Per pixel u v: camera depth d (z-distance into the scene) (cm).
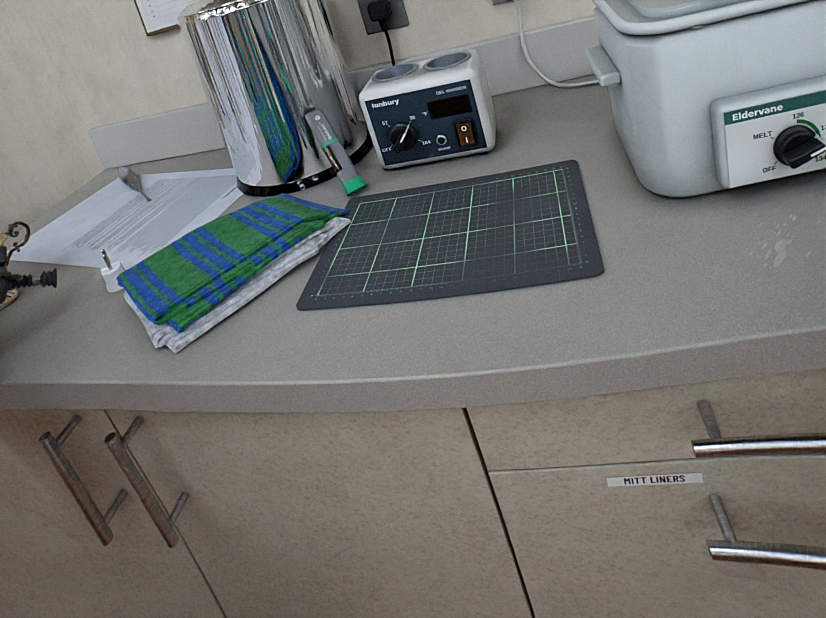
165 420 52.4
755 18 43.9
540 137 73.8
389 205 66.7
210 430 51.5
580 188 58.0
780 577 44.3
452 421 45.1
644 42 47.1
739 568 44.9
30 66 113.5
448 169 72.4
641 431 42.0
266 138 77.0
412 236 58.4
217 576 60.3
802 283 35.9
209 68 76.1
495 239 53.6
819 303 33.8
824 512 41.3
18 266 76.1
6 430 58.9
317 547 54.9
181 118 107.3
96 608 67.4
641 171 52.7
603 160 62.7
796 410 38.9
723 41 44.6
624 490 44.4
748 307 35.6
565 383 36.8
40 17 109.2
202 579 61.0
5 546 66.7
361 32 97.6
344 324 47.2
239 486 53.8
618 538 46.4
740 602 46.0
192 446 53.0
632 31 47.5
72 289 65.2
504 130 79.5
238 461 52.4
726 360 34.0
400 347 42.6
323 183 78.9
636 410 41.4
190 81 106.7
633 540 46.2
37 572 67.3
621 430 42.3
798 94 42.7
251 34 73.5
